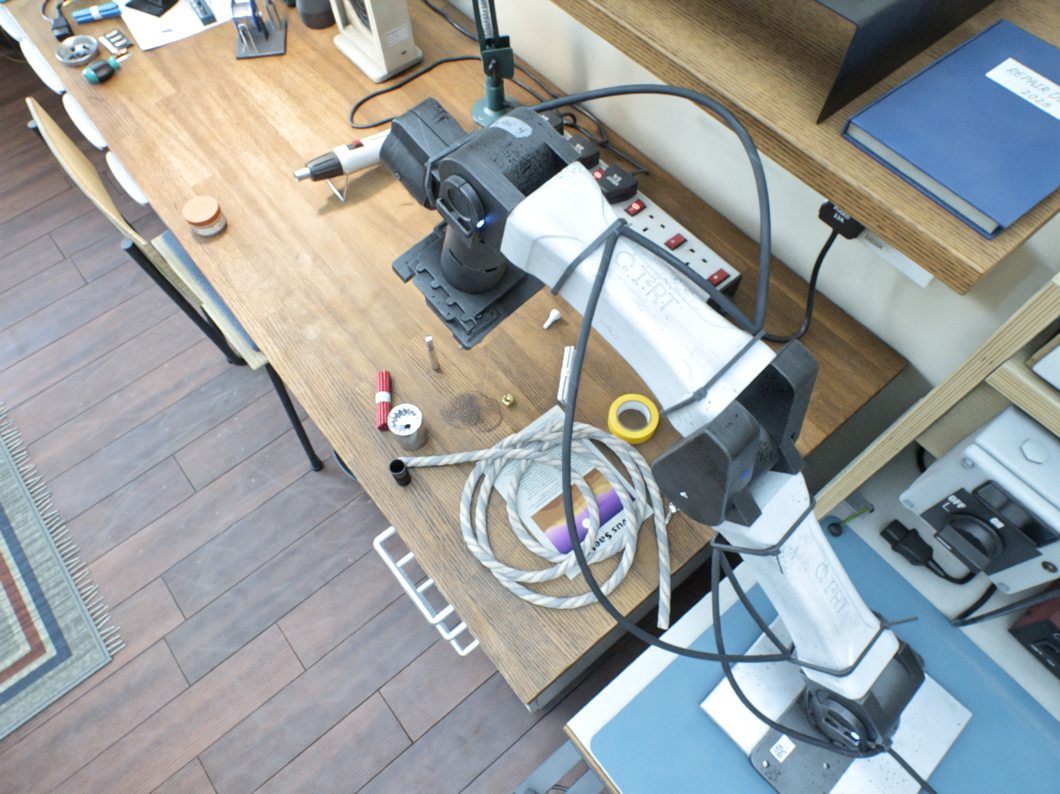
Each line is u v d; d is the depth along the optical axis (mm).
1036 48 416
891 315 842
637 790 652
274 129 1085
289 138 1074
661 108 952
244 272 955
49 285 1892
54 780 1333
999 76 405
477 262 533
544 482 799
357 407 852
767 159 853
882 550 752
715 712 670
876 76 416
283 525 1556
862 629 524
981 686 685
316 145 1066
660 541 753
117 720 1379
